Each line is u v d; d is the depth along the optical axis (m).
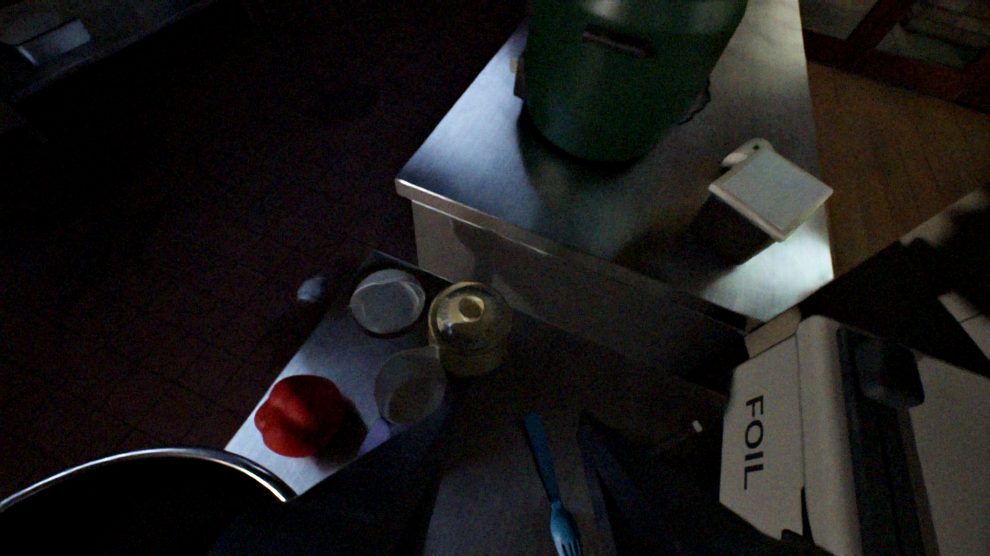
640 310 0.702
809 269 0.676
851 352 0.270
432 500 0.105
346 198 1.804
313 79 2.263
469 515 0.425
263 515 0.060
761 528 0.273
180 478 0.236
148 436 1.203
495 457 0.460
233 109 2.050
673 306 0.659
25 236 1.524
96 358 1.309
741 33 1.159
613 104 0.619
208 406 1.266
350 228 1.714
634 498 0.086
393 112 2.179
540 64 0.653
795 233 0.720
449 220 0.718
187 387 1.291
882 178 2.340
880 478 0.225
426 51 2.555
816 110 2.684
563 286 0.738
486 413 0.486
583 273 0.685
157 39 2.310
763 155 0.666
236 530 0.057
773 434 0.296
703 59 0.578
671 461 0.479
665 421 0.505
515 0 3.099
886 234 2.072
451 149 0.743
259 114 2.051
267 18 2.561
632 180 0.751
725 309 0.616
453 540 0.412
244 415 1.263
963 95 2.897
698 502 0.081
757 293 0.635
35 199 1.620
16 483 1.105
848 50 2.954
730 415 0.359
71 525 0.219
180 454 0.204
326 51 2.432
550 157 0.762
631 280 0.650
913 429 0.252
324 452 0.443
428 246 0.815
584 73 0.599
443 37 2.674
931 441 0.249
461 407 0.486
